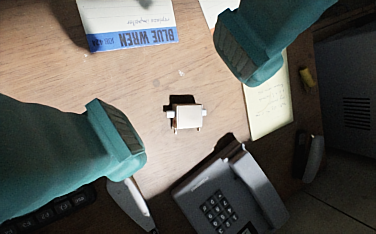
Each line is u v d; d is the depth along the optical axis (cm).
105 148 8.2
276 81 39.8
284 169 46.6
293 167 47.5
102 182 28.6
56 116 6.1
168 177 33.3
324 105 55.1
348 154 57.3
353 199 43.2
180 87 31.7
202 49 32.3
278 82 40.1
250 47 8.7
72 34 24.2
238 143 36.4
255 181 32.4
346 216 40.1
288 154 46.4
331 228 38.9
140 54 28.2
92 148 7.3
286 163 46.6
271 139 42.9
